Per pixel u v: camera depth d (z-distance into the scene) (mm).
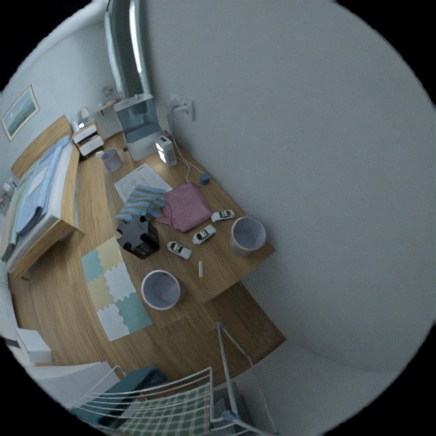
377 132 71
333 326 260
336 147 132
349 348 192
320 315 309
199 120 383
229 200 471
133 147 493
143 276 343
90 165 1763
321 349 359
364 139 92
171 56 267
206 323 895
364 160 105
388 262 102
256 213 397
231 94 228
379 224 111
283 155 222
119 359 632
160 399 191
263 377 480
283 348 676
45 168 937
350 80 61
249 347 788
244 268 365
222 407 188
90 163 1791
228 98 241
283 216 303
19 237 576
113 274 1020
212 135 375
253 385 442
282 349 672
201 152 493
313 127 146
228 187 462
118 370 561
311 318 363
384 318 95
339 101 92
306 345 492
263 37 92
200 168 542
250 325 886
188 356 743
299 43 69
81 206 1368
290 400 198
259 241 374
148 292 283
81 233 1193
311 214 229
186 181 507
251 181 343
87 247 1124
